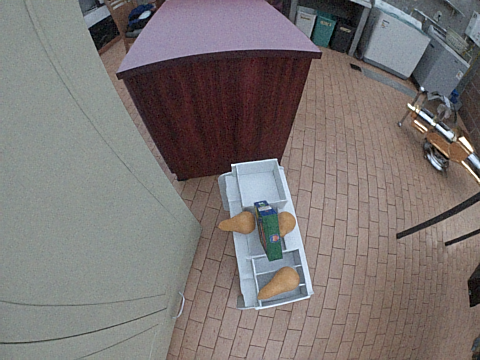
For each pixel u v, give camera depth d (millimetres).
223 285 906
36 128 121
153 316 506
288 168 1207
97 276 257
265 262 585
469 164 948
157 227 476
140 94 573
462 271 830
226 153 988
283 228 510
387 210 1089
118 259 320
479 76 1104
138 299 405
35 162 130
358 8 1505
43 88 114
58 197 172
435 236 990
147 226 423
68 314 175
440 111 961
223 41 516
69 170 185
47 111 130
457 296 743
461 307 685
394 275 899
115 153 270
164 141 819
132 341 370
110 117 238
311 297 877
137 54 501
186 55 475
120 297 328
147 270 448
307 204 1105
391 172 1220
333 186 1158
